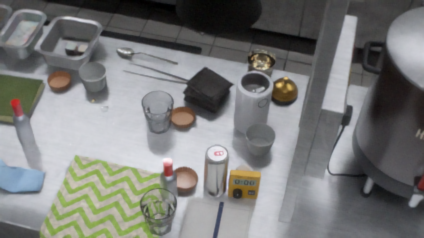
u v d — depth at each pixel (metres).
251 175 1.394
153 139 1.569
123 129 1.590
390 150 1.261
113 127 1.594
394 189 1.331
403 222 1.416
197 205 1.432
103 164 1.511
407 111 1.161
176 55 1.770
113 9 3.317
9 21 1.764
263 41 3.160
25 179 1.481
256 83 1.535
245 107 1.501
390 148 1.258
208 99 1.594
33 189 1.453
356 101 1.661
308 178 1.495
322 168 1.251
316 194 1.465
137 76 1.714
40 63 1.745
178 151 1.545
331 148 1.195
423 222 1.417
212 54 3.093
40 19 1.797
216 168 1.356
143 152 1.542
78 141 1.563
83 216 1.415
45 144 1.556
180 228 1.393
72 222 1.404
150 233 1.387
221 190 1.434
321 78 1.030
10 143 1.557
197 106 1.643
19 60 1.753
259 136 1.562
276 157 1.535
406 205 1.446
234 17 1.113
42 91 1.671
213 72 1.635
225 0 1.091
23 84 1.673
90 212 1.422
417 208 1.441
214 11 1.103
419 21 1.196
